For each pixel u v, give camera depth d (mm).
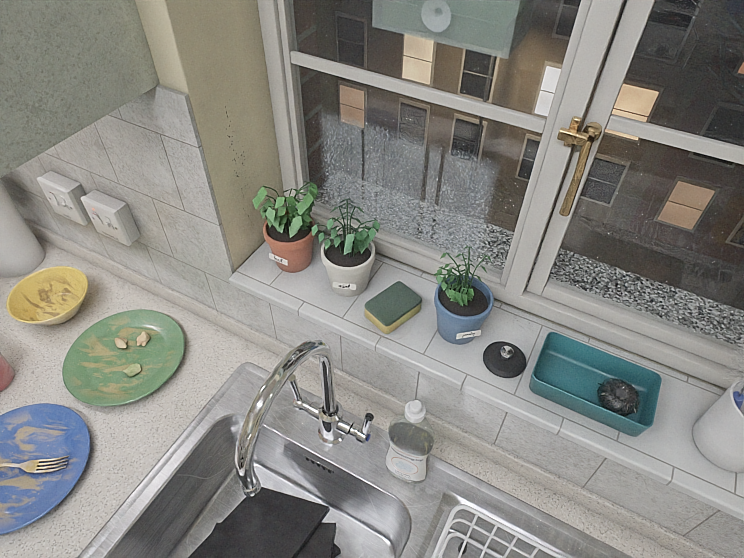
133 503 885
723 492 713
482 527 872
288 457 1021
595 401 800
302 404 945
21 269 1220
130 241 1032
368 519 1015
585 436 764
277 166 978
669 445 757
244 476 670
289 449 995
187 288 1108
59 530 858
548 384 770
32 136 603
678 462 740
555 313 889
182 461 936
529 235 809
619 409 770
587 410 767
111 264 1200
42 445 946
